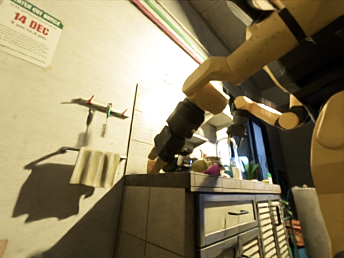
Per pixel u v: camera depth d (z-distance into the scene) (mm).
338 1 237
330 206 355
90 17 948
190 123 398
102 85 899
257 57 300
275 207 1063
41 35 736
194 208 568
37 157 625
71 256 629
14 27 670
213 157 812
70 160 703
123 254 686
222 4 2081
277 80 502
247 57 308
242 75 332
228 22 2302
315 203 1228
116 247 734
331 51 392
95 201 735
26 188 583
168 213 578
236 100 917
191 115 392
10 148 578
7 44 640
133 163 915
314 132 387
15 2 693
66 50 802
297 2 245
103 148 819
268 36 276
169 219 567
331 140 352
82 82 822
